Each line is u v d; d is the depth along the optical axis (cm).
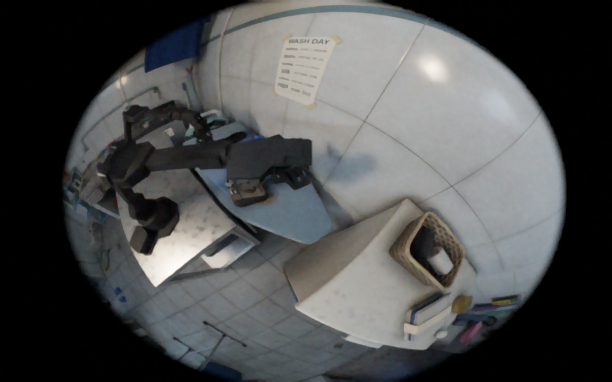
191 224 40.9
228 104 74.3
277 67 33.0
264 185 57.6
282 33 17.1
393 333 16.2
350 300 21.8
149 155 13.3
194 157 15.5
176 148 15.4
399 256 25.0
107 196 62.0
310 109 41.8
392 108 26.2
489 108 9.7
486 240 24.4
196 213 43.4
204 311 66.7
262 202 53.5
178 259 32.8
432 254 26.7
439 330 14.2
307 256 77.0
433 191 33.3
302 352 55.9
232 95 63.4
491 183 18.7
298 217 53.4
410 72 15.9
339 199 67.8
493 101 7.6
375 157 40.1
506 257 17.1
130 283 44.0
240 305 82.0
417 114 23.3
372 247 29.2
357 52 17.5
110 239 57.5
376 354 52.1
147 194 40.2
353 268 25.9
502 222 18.5
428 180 32.6
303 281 35.6
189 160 15.1
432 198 34.7
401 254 24.1
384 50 13.7
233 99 66.0
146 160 12.8
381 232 31.9
